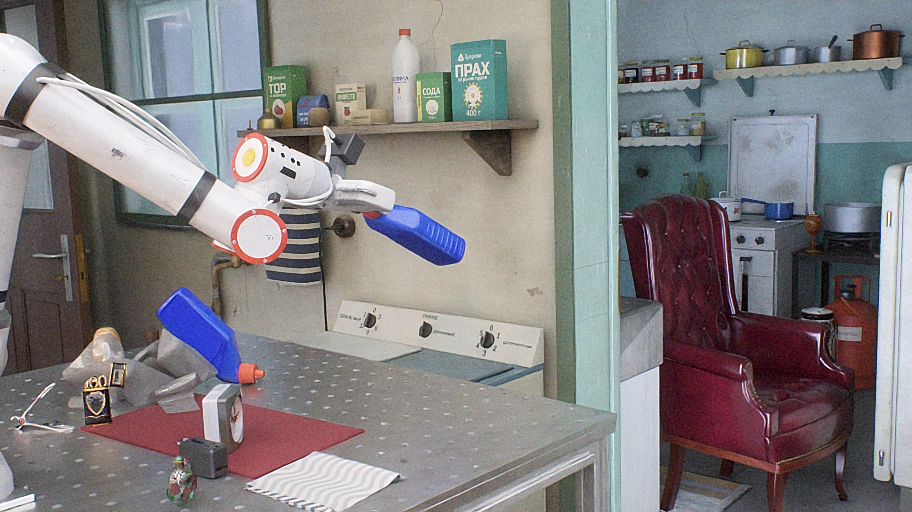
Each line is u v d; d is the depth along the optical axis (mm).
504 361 2306
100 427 1536
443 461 1338
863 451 3783
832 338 4518
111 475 1332
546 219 2285
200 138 3226
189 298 1762
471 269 2471
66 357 3207
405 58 2347
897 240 2984
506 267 2390
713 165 5372
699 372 3023
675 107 5488
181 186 1250
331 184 1485
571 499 2327
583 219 2264
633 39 5618
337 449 1404
